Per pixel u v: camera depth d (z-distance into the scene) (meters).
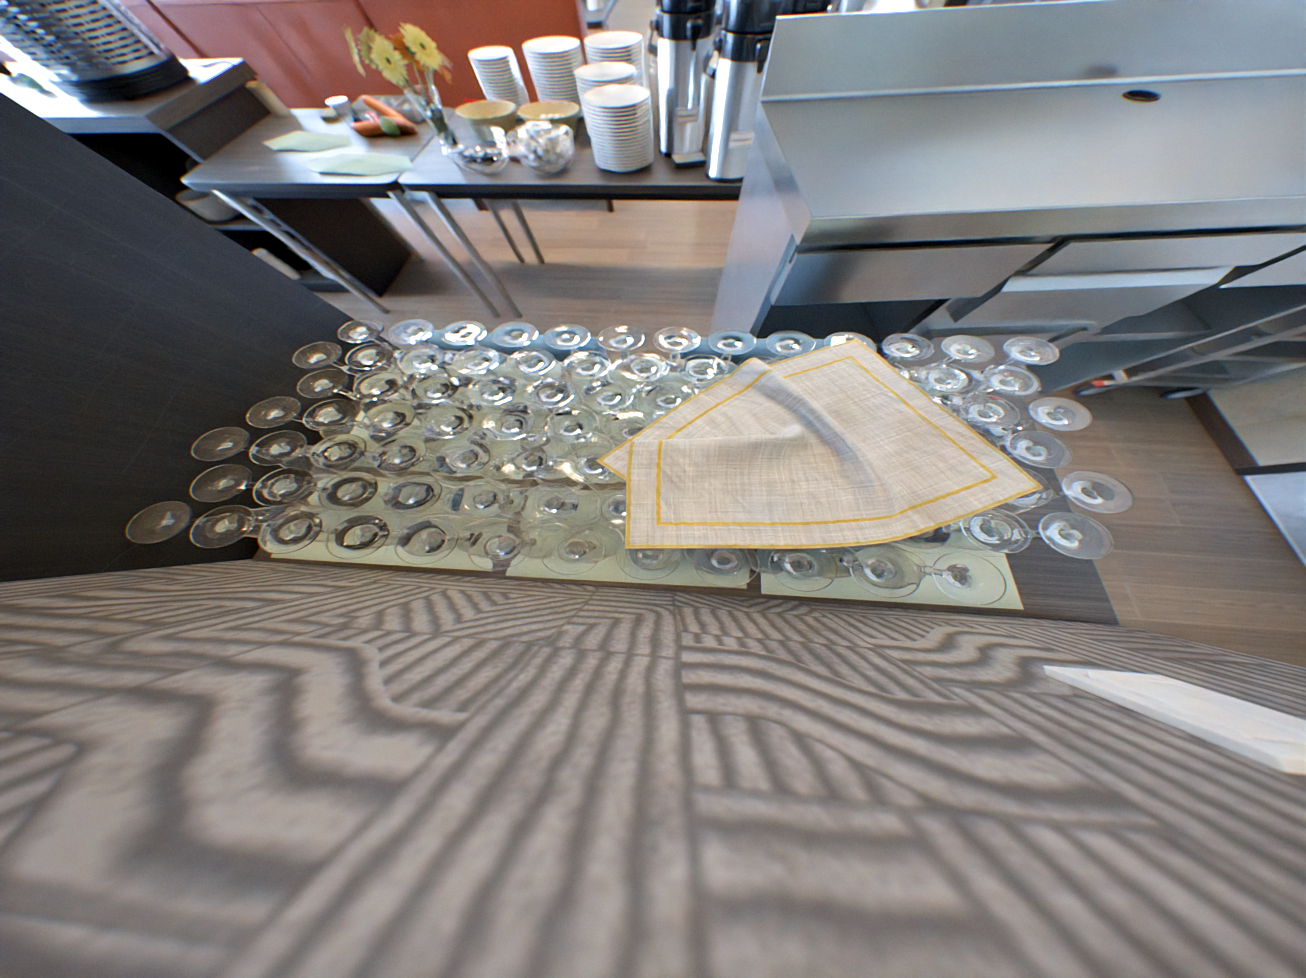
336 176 1.068
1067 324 0.760
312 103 1.670
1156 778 0.115
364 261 1.752
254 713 0.120
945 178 0.460
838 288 0.582
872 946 0.063
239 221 1.464
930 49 0.523
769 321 0.913
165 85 1.077
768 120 0.550
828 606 0.345
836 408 0.315
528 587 0.346
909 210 0.430
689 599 0.338
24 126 0.242
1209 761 0.126
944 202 0.435
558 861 0.075
